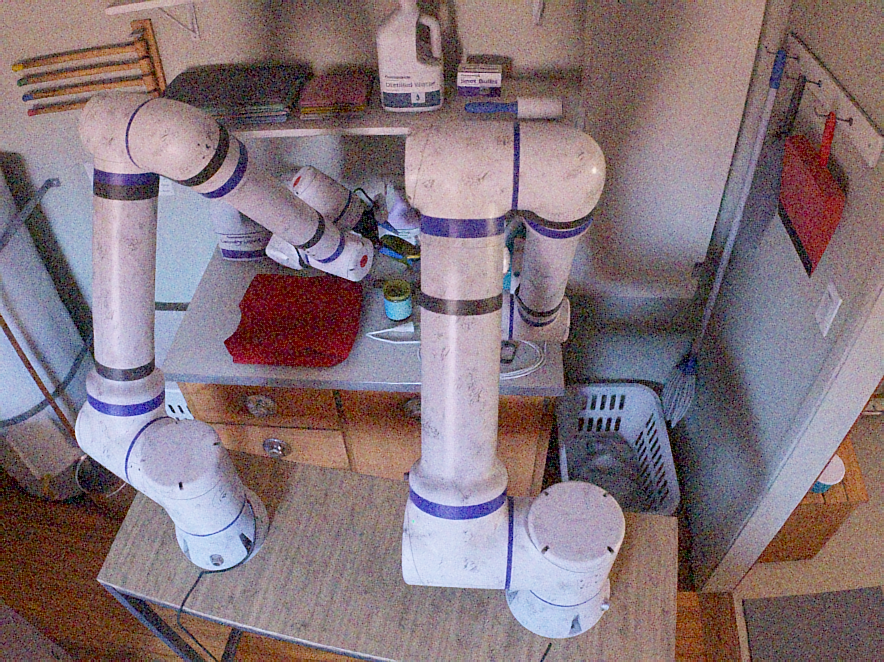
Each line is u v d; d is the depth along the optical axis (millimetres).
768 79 1599
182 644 1569
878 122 1103
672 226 1792
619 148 1635
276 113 1528
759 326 1756
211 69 1692
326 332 1714
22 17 1557
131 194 1029
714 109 1529
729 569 1973
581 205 893
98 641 2014
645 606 1196
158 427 1186
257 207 1157
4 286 1797
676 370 2255
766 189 1498
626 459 2463
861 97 1159
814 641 1932
